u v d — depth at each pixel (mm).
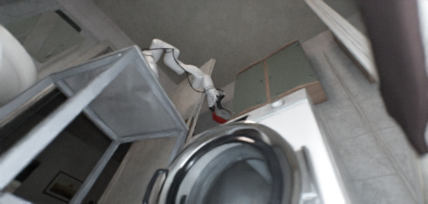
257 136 593
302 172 434
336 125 1190
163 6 2050
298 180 420
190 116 1318
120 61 597
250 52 2270
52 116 405
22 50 739
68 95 849
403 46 187
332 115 1256
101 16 2121
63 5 1804
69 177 3809
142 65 697
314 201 387
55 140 3872
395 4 164
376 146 973
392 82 268
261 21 2024
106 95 856
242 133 640
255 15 1993
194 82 1335
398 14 167
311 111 580
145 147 1561
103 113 943
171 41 2305
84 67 732
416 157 416
